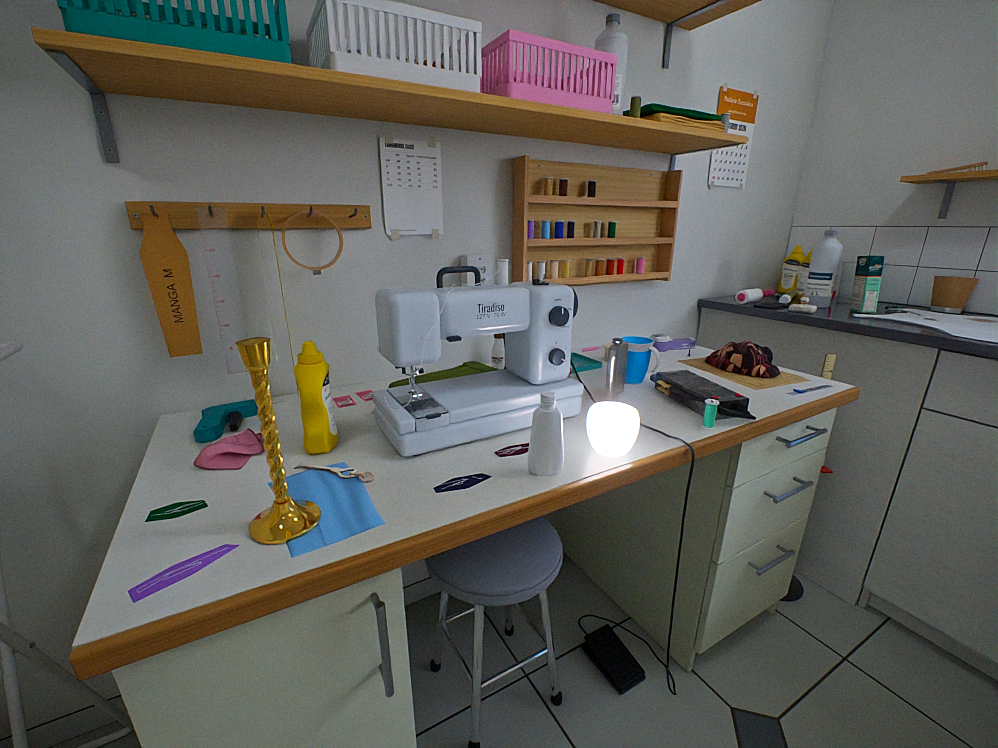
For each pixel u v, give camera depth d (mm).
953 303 1371
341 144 965
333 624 574
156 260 831
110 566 515
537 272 1266
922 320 1275
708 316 1685
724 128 1187
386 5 738
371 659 621
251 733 559
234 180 890
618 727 1057
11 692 663
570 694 1134
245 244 930
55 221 779
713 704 1108
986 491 1085
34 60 713
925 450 1179
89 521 929
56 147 754
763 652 1244
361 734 651
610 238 1322
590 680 1170
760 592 1228
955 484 1135
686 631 1170
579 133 1116
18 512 866
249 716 551
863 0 1534
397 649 639
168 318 865
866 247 1637
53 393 843
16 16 690
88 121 764
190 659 494
